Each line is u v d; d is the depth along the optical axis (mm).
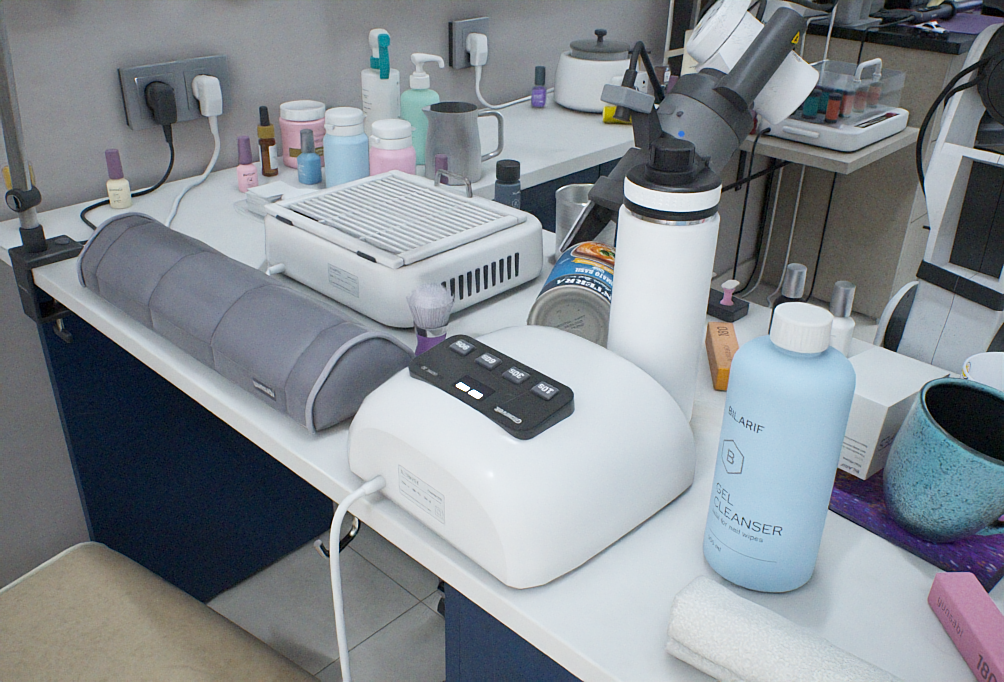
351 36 1468
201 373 828
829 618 572
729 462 568
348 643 1528
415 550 639
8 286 1206
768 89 863
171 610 949
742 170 2597
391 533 655
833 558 622
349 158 1236
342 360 729
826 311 541
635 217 670
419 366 656
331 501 1744
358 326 760
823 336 530
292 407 742
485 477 578
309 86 1442
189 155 1331
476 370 645
